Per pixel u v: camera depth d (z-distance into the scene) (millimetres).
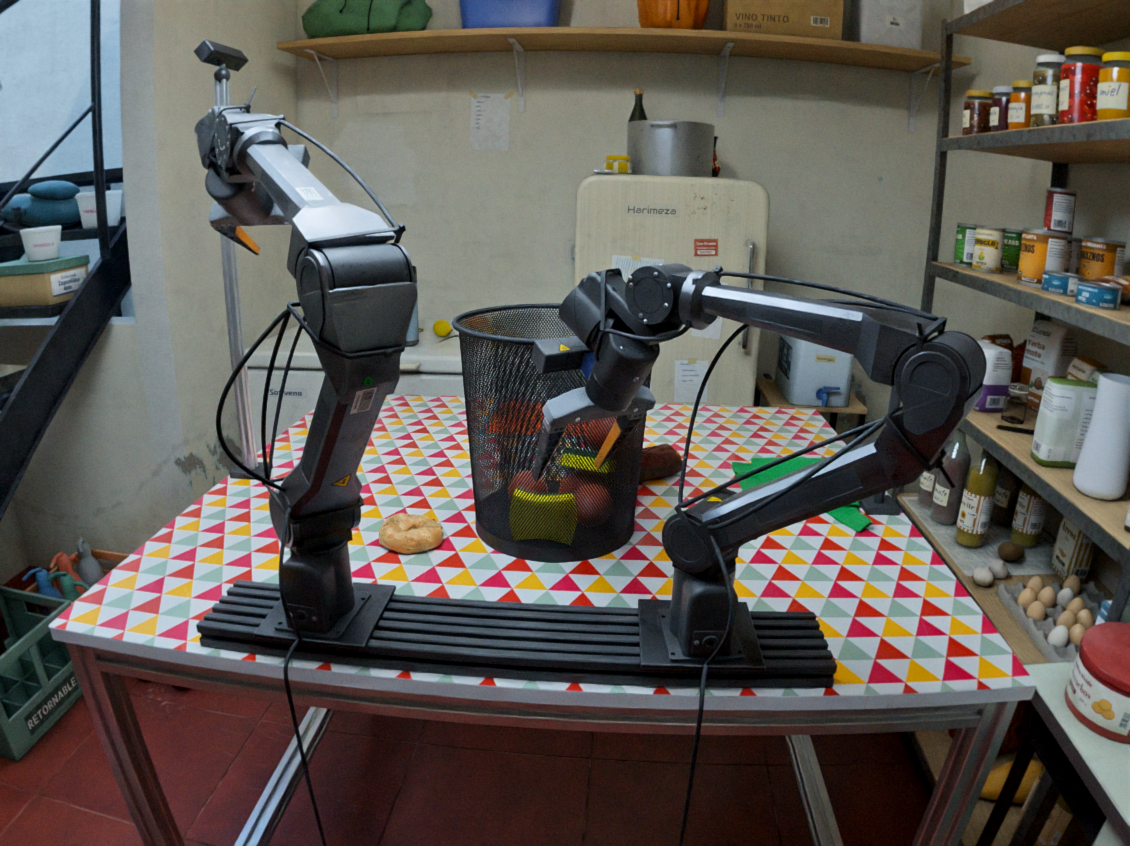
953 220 2430
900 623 839
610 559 1001
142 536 2186
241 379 1196
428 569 963
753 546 1040
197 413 2130
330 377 588
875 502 1158
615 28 2179
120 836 1375
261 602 809
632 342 735
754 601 897
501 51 2517
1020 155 1637
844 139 2509
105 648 765
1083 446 1128
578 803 1617
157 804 901
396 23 2311
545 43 2367
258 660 751
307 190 614
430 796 1621
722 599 700
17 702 1655
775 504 650
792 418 1633
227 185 751
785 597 905
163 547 981
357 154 2678
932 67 2225
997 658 756
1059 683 854
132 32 1696
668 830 1534
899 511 1134
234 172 724
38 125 2721
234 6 2078
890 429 543
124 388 2027
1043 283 1278
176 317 1986
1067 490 1147
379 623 784
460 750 1781
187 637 779
